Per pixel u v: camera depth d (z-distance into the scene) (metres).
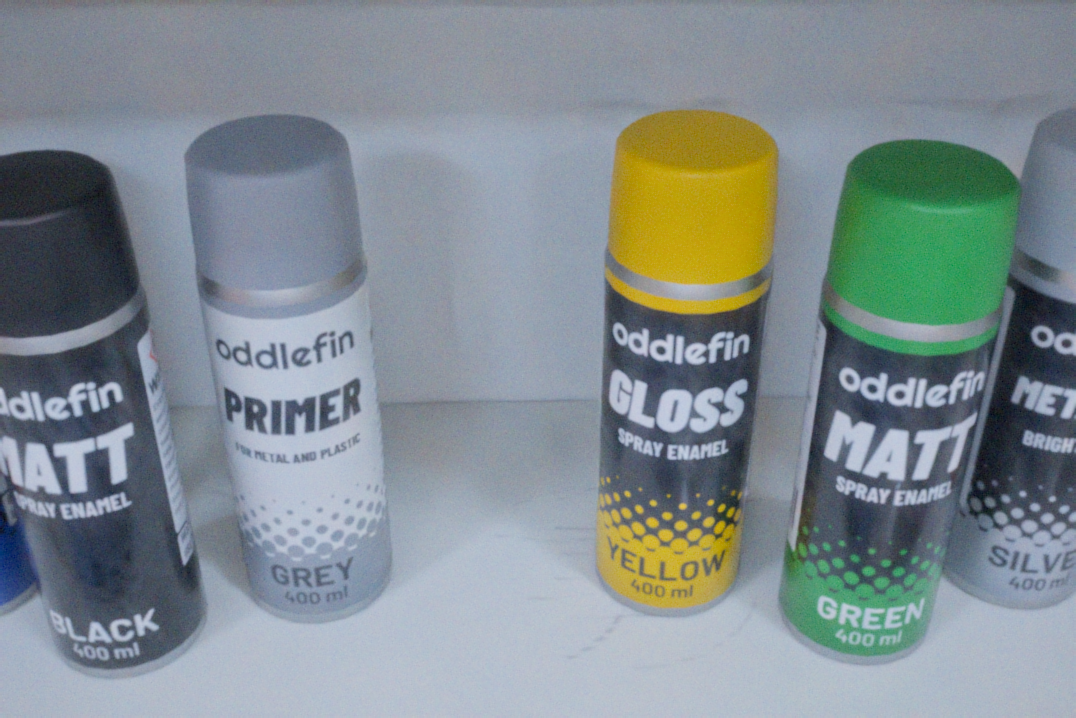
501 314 0.650
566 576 0.562
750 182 0.437
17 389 0.433
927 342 0.430
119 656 0.505
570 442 0.646
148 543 0.485
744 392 0.486
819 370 0.467
